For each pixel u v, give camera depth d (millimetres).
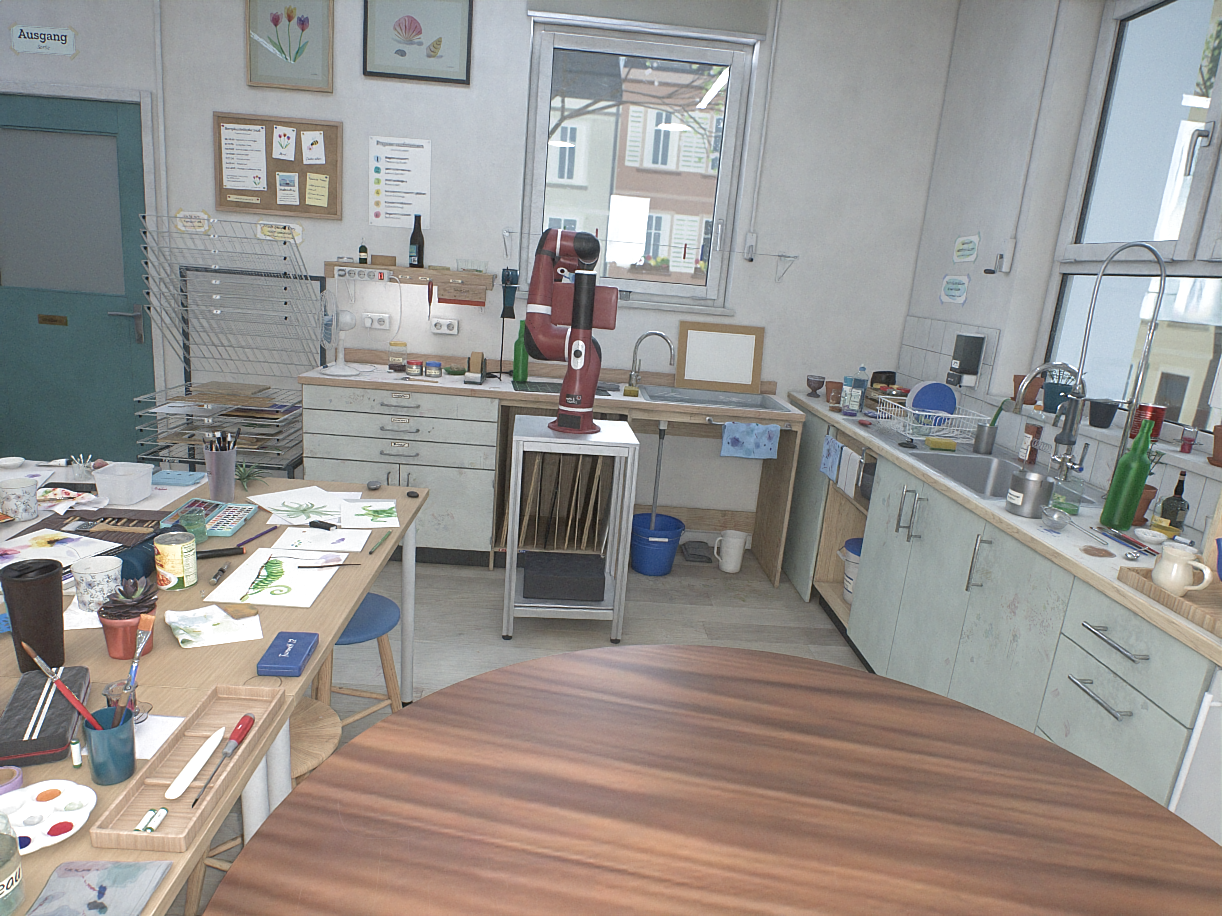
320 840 905
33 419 3965
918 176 3823
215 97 3610
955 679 2232
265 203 3731
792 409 3622
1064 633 1767
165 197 3702
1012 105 3120
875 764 1146
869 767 1138
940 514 2395
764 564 3970
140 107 3611
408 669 2471
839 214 3856
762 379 4055
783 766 1124
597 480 3626
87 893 815
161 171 3671
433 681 2677
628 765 1097
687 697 1289
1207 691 1379
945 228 3639
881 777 1116
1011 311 3061
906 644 2560
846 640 3251
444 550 3690
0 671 1216
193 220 3743
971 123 3450
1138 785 1504
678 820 993
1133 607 1525
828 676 1398
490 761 1080
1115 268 2652
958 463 2792
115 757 981
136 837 883
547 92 3769
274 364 3938
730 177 3902
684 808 1017
